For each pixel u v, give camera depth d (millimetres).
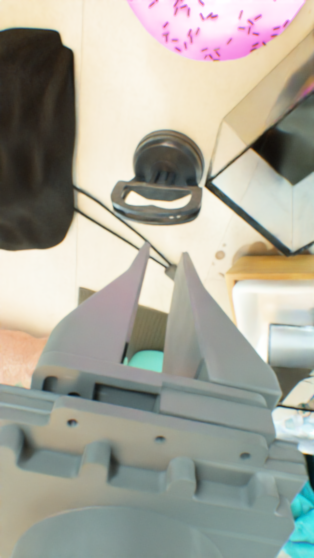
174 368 143
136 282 139
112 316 119
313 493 593
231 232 354
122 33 257
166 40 224
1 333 544
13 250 404
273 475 96
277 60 249
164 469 96
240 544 100
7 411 91
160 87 277
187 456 93
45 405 95
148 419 90
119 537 88
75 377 98
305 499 585
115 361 103
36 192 324
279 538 99
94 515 93
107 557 85
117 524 91
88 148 325
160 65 266
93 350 104
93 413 88
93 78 283
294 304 370
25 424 90
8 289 497
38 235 360
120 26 255
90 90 289
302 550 586
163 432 90
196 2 210
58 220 358
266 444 93
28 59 262
